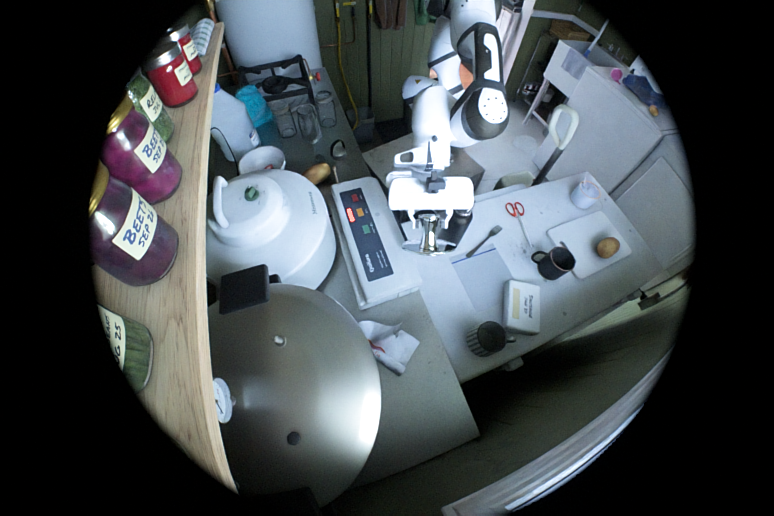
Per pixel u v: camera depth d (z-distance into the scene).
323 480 0.288
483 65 0.502
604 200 1.009
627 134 1.425
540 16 2.021
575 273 0.820
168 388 0.201
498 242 0.885
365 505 0.398
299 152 0.992
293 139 1.028
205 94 0.422
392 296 0.683
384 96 2.282
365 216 0.749
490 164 2.270
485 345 0.704
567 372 0.768
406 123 2.439
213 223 0.511
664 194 1.299
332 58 1.854
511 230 0.912
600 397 0.448
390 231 0.729
